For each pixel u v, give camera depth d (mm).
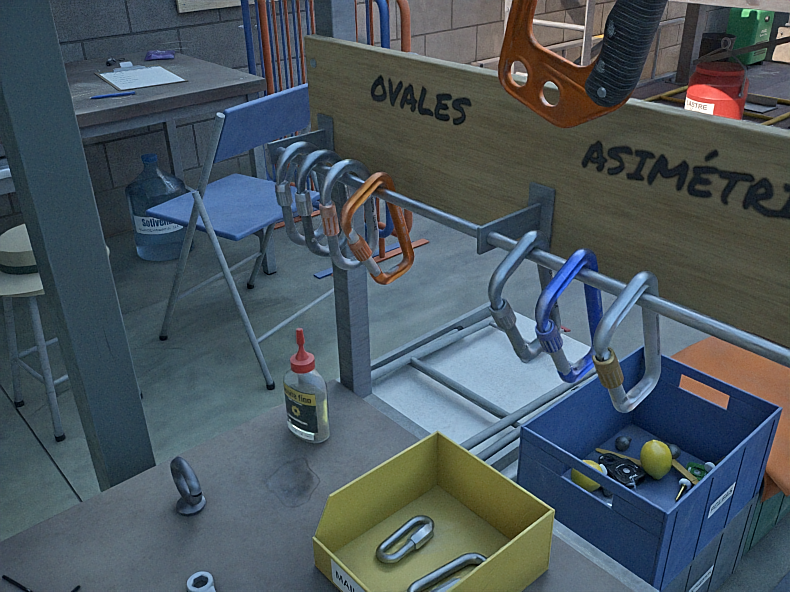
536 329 499
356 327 910
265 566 704
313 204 3108
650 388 527
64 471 1915
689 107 4023
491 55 4379
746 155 450
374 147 724
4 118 708
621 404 503
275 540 732
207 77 2543
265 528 746
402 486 748
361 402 925
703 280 500
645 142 499
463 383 2159
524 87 499
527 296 2678
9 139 720
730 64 3984
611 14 413
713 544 1406
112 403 872
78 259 783
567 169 556
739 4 3117
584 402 1494
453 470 757
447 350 2314
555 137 554
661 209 507
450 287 2749
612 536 1279
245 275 2866
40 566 709
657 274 526
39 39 685
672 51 5658
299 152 715
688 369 1521
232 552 720
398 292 2723
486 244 554
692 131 471
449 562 688
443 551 711
